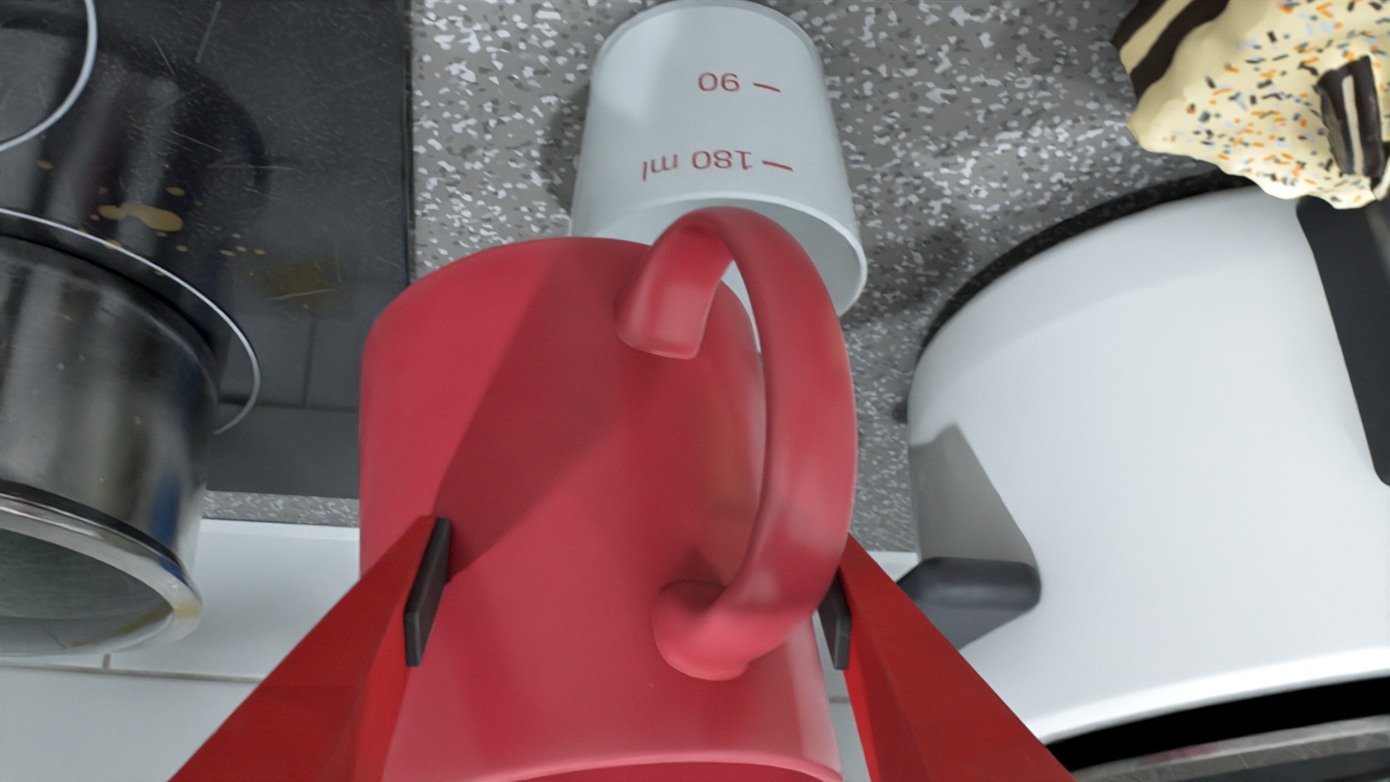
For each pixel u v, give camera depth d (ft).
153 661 1.776
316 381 1.446
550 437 0.657
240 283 1.253
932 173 1.149
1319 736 0.890
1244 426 0.989
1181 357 1.038
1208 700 0.940
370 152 1.072
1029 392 1.133
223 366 1.409
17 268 1.145
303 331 1.343
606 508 0.635
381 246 1.202
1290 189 0.945
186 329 1.300
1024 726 0.440
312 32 0.938
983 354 1.200
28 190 1.099
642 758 0.564
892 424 1.626
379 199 1.134
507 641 0.597
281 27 0.931
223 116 1.021
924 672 0.481
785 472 0.542
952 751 0.422
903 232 1.234
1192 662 0.938
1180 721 0.988
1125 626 0.986
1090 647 1.004
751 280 0.588
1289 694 0.946
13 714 1.700
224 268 1.227
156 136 1.040
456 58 0.999
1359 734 0.881
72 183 1.093
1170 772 0.953
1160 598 0.973
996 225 1.226
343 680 0.461
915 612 0.538
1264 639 0.914
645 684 0.584
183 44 0.942
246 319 1.317
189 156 1.067
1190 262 1.070
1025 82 1.037
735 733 0.587
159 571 1.179
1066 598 1.037
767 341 0.566
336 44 0.951
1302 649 0.899
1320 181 0.927
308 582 1.875
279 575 1.872
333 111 1.022
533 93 1.040
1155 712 0.969
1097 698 0.984
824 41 0.991
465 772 0.570
